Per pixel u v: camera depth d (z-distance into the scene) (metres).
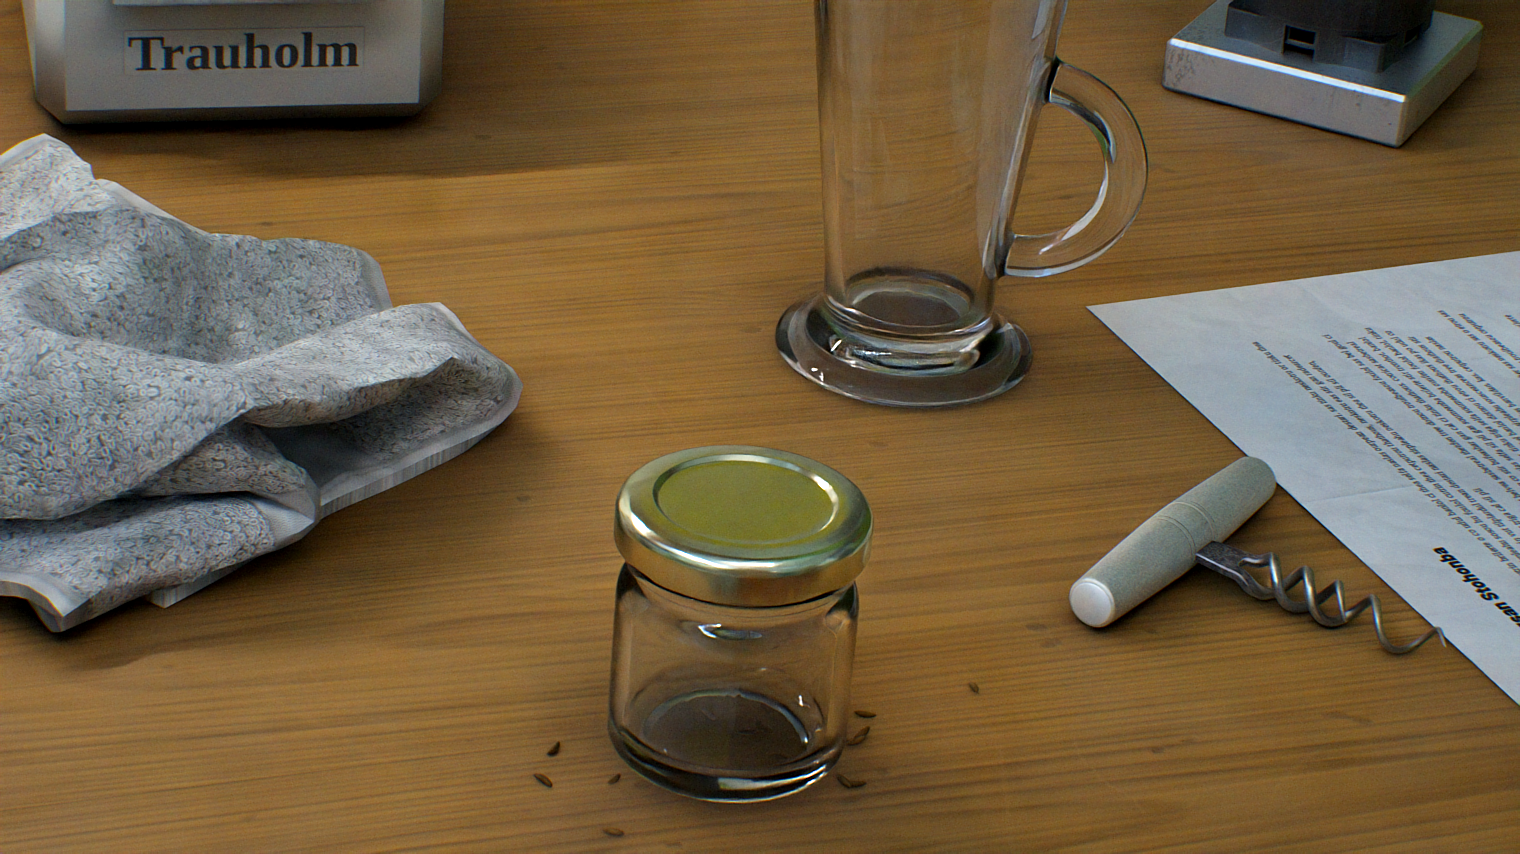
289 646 0.866
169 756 0.822
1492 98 1.225
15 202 1.019
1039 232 1.104
